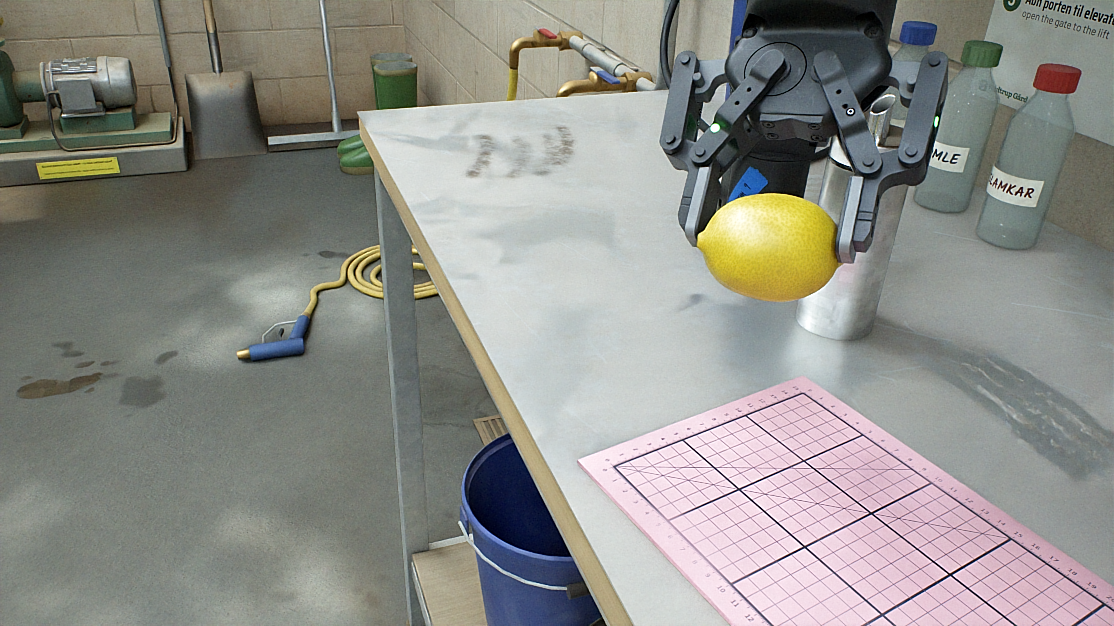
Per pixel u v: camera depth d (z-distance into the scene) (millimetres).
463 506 1134
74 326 2293
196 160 3367
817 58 428
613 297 672
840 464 502
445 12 3029
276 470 1830
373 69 3296
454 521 1718
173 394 2049
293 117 3771
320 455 1877
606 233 774
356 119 3870
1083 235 825
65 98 3045
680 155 456
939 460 514
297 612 1512
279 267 2623
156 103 3553
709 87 465
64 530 1660
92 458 1842
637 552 441
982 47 772
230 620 1492
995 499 486
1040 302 690
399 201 859
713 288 691
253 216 2936
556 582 1078
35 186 3091
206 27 3331
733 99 442
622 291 681
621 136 1007
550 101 1118
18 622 1473
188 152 3439
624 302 666
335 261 2671
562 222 791
